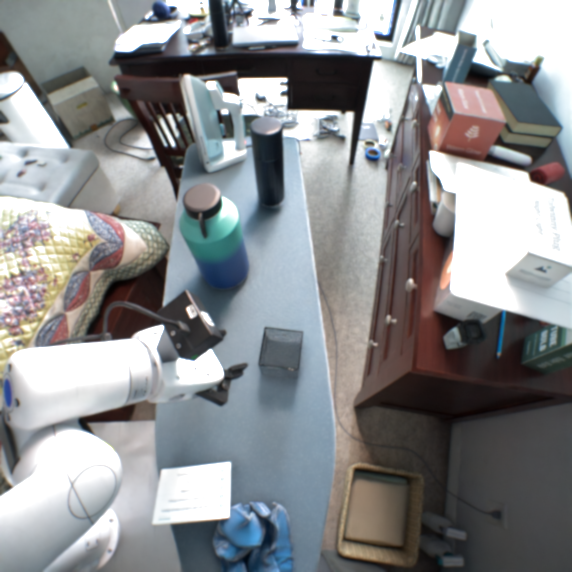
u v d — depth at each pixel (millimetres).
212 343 346
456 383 753
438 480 1197
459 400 916
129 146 2134
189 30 1465
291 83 1544
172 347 340
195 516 478
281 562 486
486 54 1180
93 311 994
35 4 1742
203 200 534
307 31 1499
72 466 215
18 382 228
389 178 1765
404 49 1182
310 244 810
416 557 922
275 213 853
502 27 1471
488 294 415
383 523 1047
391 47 2729
